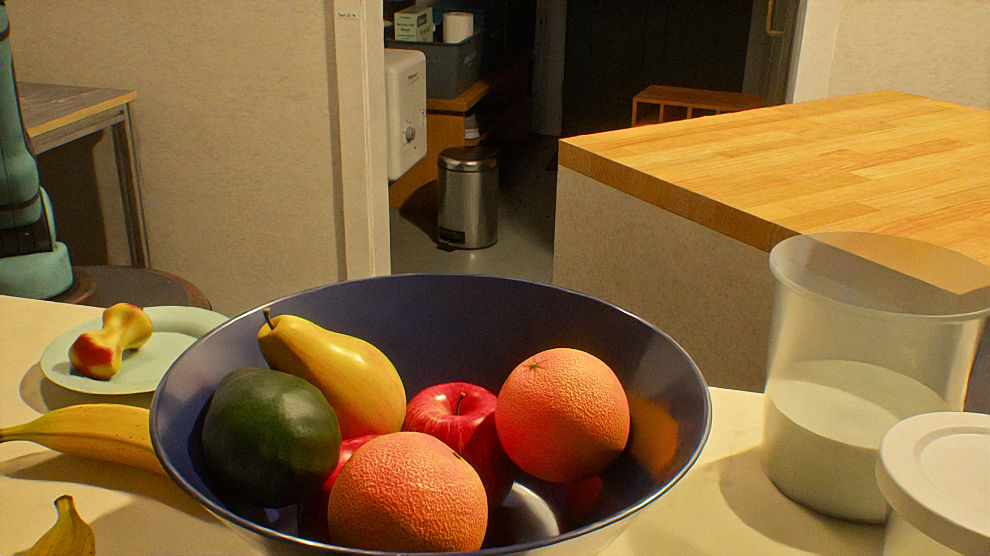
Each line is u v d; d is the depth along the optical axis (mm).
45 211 1832
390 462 423
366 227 2465
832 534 577
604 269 1362
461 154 3439
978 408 1025
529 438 507
